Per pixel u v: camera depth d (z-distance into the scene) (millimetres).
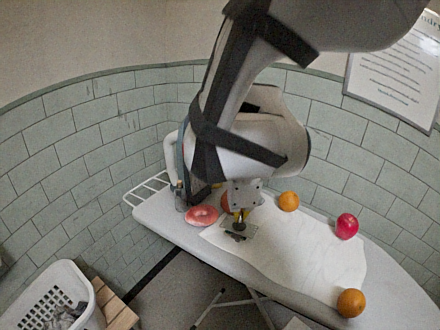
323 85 460
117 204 888
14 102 262
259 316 1277
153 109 786
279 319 1263
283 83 527
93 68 436
